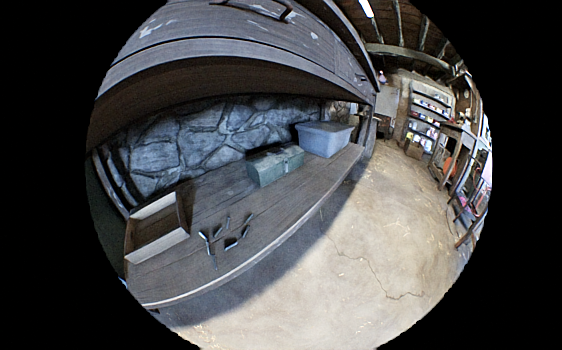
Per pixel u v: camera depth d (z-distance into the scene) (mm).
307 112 1311
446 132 607
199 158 664
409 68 1288
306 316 193
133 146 287
